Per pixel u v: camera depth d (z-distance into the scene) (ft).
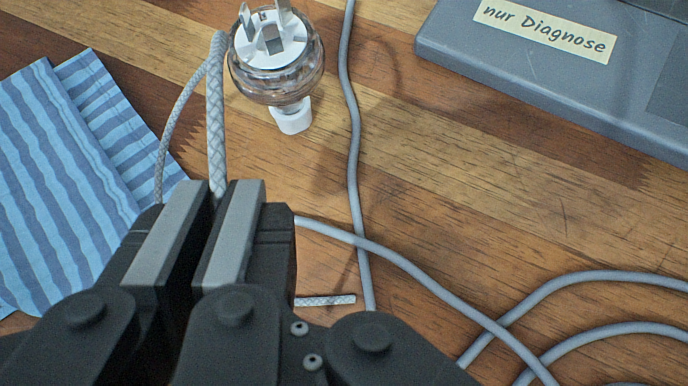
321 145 0.835
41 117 0.852
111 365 0.199
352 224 0.779
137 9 0.971
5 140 0.848
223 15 0.952
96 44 0.944
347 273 0.750
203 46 0.927
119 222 0.784
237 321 0.210
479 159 0.808
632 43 0.812
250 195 0.316
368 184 0.803
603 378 0.675
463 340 0.704
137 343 0.224
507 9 0.851
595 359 0.685
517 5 0.853
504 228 0.762
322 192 0.802
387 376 0.187
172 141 0.855
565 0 0.853
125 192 0.800
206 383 0.185
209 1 0.968
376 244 0.734
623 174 0.784
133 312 0.219
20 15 0.983
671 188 0.770
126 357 0.212
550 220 0.763
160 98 0.889
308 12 0.943
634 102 0.771
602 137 0.810
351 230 0.775
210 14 0.955
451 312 0.720
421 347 0.200
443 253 0.753
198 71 0.662
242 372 0.189
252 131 0.853
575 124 0.821
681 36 0.810
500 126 0.828
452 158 0.811
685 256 0.730
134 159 0.833
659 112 0.761
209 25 0.945
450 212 0.777
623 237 0.746
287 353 0.219
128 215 0.786
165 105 0.883
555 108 0.806
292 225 0.309
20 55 0.945
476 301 0.724
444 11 0.859
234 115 0.867
